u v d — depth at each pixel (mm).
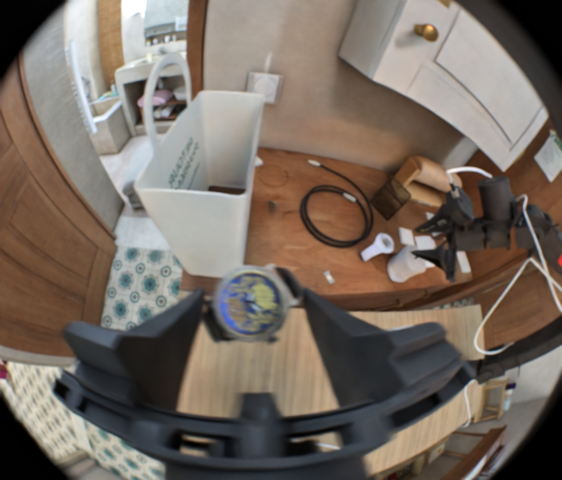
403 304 909
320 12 219
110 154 1503
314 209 483
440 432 207
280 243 420
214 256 271
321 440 213
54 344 390
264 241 414
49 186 432
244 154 381
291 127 511
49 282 456
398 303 660
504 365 167
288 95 422
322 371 281
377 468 171
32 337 255
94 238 848
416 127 469
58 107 355
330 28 254
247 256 391
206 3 182
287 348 292
